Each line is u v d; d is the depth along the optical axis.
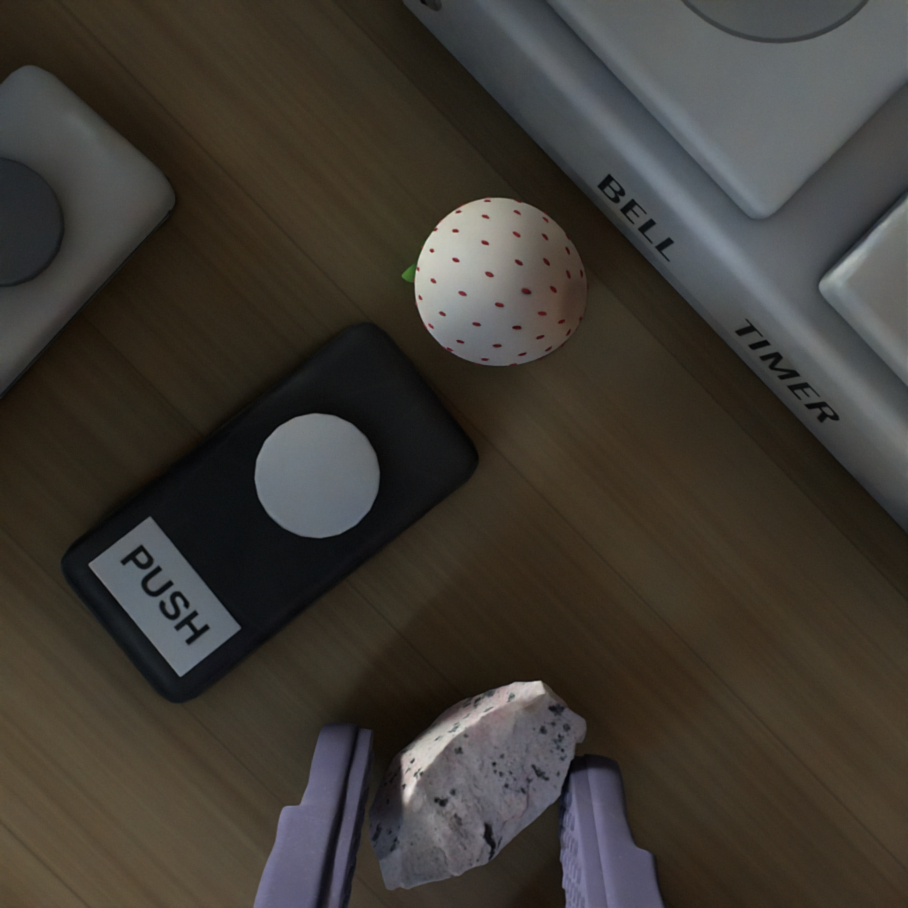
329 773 0.234
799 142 0.229
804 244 0.238
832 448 0.273
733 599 0.277
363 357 0.250
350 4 0.269
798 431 0.279
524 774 0.245
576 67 0.233
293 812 0.220
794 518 0.278
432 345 0.270
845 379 0.240
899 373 0.236
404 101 0.270
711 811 0.275
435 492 0.252
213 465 0.247
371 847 0.267
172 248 0.264
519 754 0.245
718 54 0.227
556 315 0.240
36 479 0.260
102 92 0.263
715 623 0.276
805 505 0.279
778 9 0.228
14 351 0.244
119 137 0.248
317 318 0.267
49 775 0.260
